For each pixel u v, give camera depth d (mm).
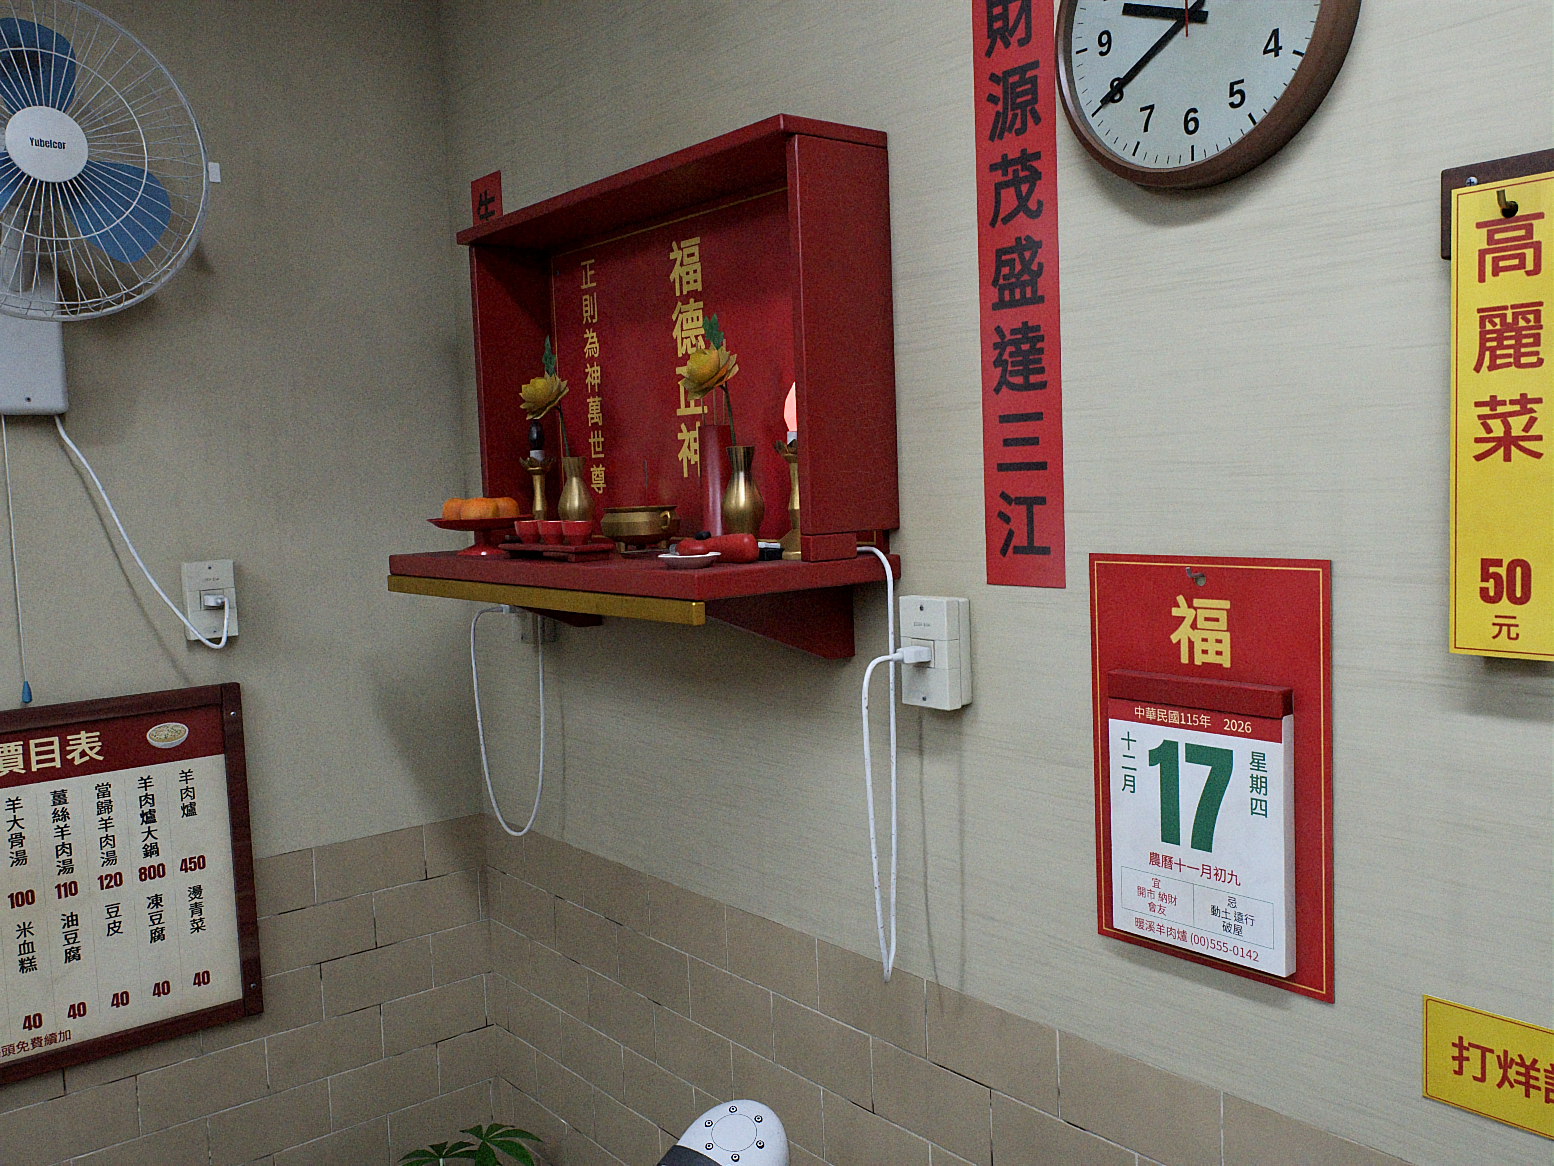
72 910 2064
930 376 1523
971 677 1511
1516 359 1003
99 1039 2086
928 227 1507
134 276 2095
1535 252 987
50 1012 2050
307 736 2297
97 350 2066
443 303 2423
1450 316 1073
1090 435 1357
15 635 2011
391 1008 2414
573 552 1647
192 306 2151
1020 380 1421
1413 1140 1154
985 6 1416
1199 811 1266
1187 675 1286
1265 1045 1258
